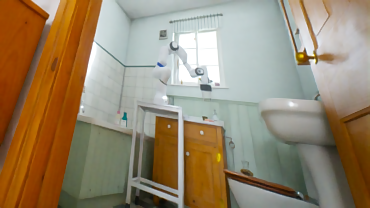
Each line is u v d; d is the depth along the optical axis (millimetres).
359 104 586
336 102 710
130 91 3008
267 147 1840
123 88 3109
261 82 2100
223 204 1601
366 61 538
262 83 2091
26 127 476
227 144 2024
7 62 524
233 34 2493
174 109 1682
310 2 832
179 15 3112
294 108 906
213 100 2276
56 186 479
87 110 2371
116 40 3169
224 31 2577
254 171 1820
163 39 3088
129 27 3625
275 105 960
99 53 2716
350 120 651
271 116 1001
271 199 1255
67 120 518
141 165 1895
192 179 1800
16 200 401
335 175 860
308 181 1319
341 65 655
